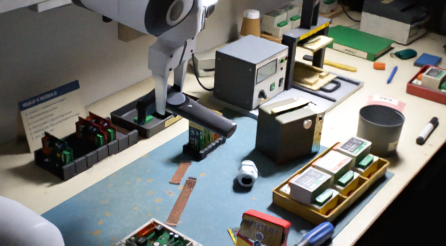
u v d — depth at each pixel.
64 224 1.130
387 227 2.309
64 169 1.235
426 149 1.431
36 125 1.336
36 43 1.351
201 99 1.596
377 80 1.752
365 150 1.302
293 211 1.187
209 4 1.037
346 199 1.189
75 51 1.451
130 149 1.368
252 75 1.481
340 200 1.212
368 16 2.040
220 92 1.563
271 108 1.340
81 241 1.092
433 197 2.466
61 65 1.430
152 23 0.875
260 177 1.294
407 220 2.384
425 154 1.412
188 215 1.171
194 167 1.315
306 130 1.336
